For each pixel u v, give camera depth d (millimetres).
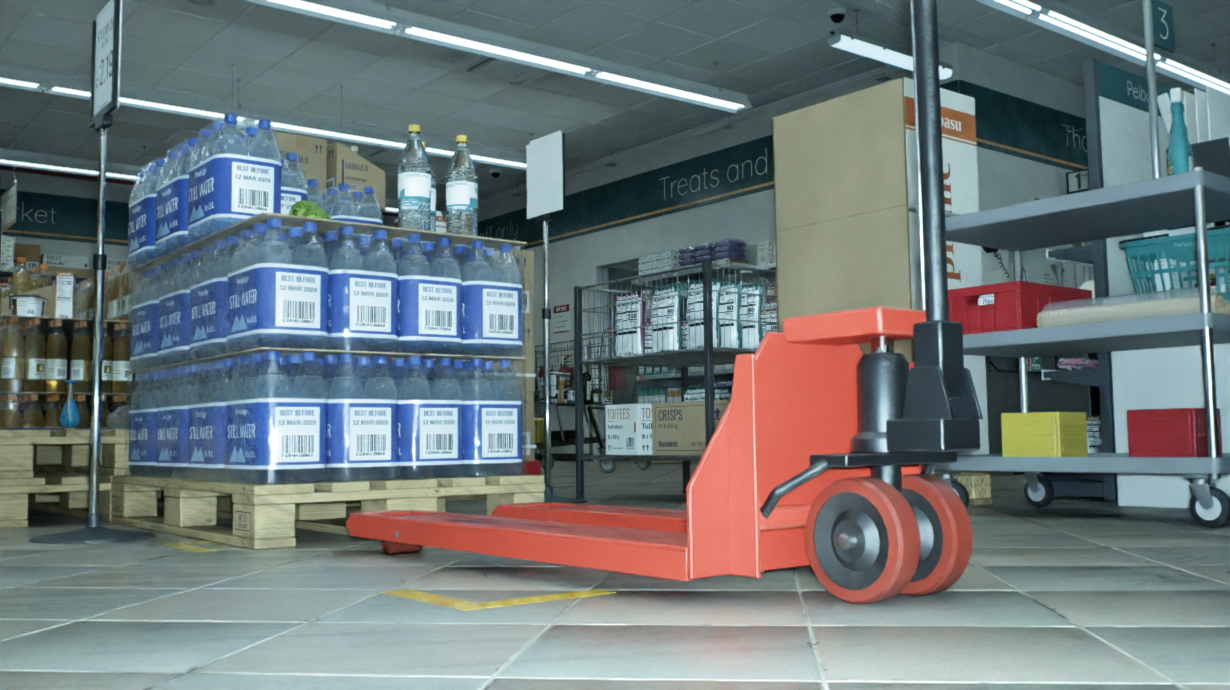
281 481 2819
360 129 9843
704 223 10771
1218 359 3428
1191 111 3120
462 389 3060
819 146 3987
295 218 2745
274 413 2666
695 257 10331
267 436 2656
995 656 1230
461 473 3304
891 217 3729
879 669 1172
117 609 1674
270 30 8188
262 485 2595
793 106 9932
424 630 1451
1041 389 6647
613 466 7919
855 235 3844
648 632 1416
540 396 8655
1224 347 3415
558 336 12561
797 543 1756
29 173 11975
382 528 2363
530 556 1935
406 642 1366
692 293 4230
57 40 8299
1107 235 3499
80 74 9074
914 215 3693
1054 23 7297
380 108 10154
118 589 1895
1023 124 9095
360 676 1172
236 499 2666
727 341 4200
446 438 2942
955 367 1609
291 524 2628
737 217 10424
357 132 9783
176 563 2297
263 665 1235
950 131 3853
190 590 1873
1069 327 3067
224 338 2897
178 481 3008
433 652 1300
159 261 3362
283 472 3007
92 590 1885
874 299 3770
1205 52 8908
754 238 10241
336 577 2029
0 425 4763
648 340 4764
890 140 3745
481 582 1935
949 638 1342
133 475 3538
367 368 3132
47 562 2343
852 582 1630
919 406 1605
